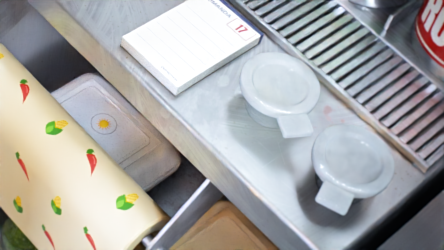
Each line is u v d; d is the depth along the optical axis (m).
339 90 0.912
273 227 0.828
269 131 0.874
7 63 1.001
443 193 0.858
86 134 0.966
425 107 0.915
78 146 0.943
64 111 0.981
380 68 0.940
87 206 0.914
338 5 0.996
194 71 0.891
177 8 0.943
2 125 0.970
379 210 0.834
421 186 0.862
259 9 0.968
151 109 0.896
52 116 0.963
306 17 0.972
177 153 1.351
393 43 0.967
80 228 0.924
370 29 0.976
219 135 0.862
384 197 0.844
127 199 0.911
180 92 0.887
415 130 0.893
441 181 0.952
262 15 0.973
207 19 0.940
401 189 0.854
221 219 1.250
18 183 0.987
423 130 0.904
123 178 0.931
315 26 0.965
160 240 0.890
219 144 0.855
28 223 1.010
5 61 1.003
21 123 0.960
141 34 0.912
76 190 0.921
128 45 0.905
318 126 0.888
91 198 0.914
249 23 0.945
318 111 0.901
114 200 0.909
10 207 1.028
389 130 0.887
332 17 0.978
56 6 0.947
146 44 0.904
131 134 1.320
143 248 0.941
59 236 0.966
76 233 0.934
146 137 1.321
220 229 1.240
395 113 0.903
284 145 0.866
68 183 0.926
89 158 0.936
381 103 0.918
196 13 0.943
